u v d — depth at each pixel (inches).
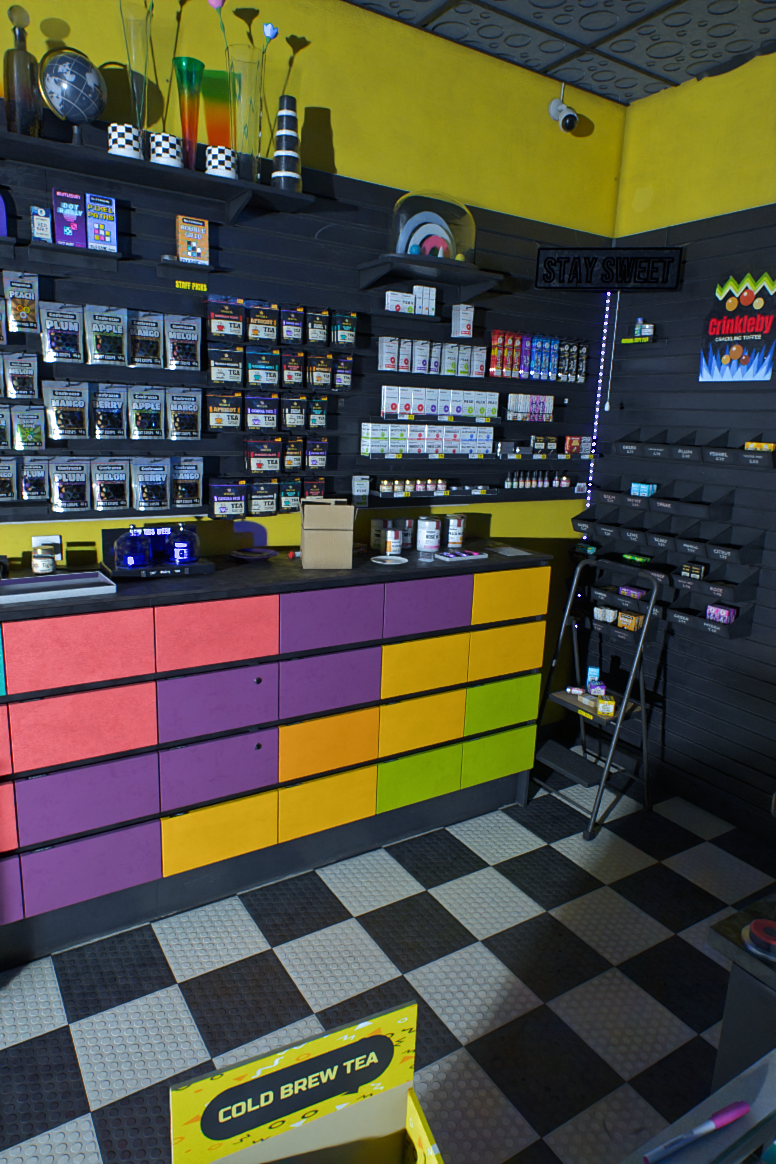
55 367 90.86
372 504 119.24
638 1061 77.73
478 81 114.58
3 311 84.98
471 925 97.49
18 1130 67.83
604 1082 75.10
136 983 85.54
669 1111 72.21
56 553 95.75
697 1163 28.96
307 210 103.60
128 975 86.69
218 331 97.09
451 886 105.40
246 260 100.53
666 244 126.03
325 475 113.68
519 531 138.58
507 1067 76.40
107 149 89.07
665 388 128.61
